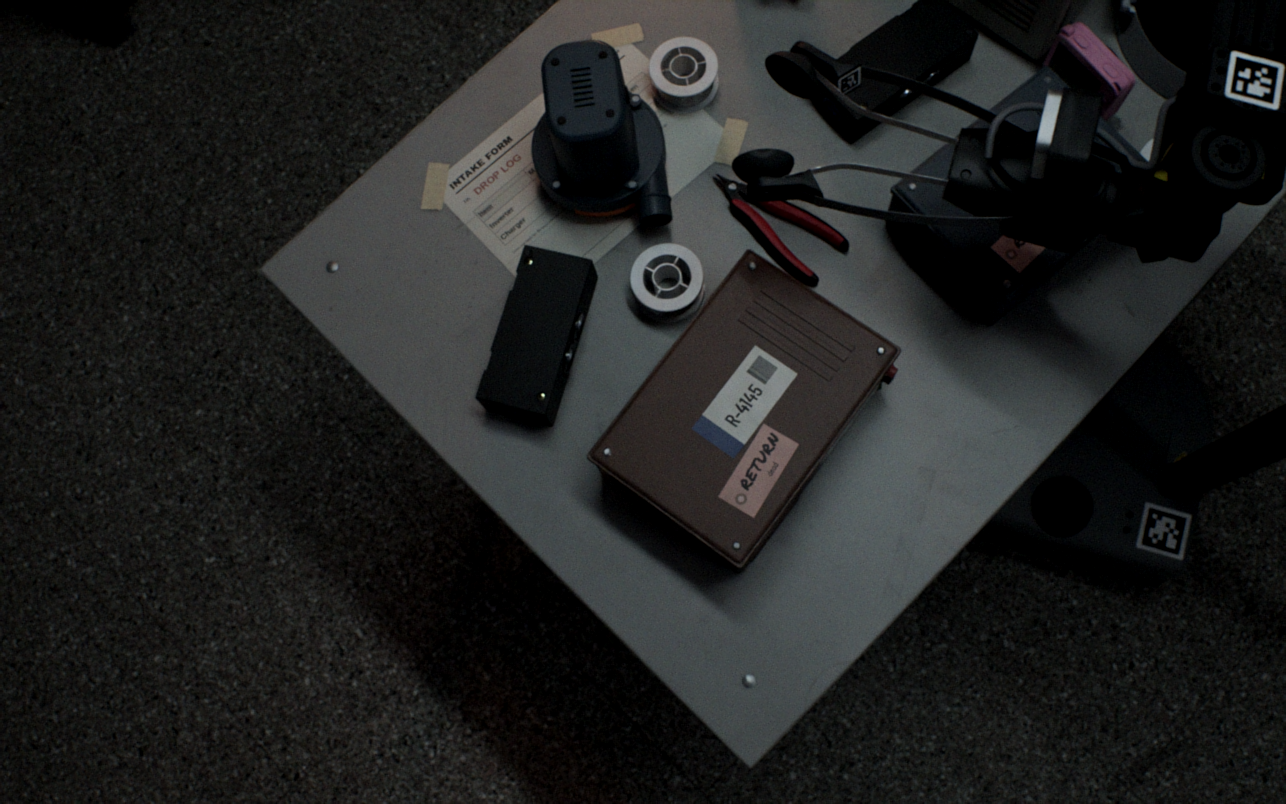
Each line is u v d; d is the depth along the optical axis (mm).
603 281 895
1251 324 1592
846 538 829
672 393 786
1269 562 1505
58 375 1720
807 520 835
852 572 823
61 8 1899
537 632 1562
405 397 884
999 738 1478
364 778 1529
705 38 944
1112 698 1478
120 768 1558
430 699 1550
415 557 1602
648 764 1506
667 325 882
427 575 1594
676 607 826
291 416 1671
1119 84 834
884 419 850
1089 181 663
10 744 1578
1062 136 616
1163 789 1443
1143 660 1487
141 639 1603
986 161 691
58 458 1684
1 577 1643
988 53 920
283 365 1693
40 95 1856
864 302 874
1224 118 599
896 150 904
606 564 838
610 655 1546
